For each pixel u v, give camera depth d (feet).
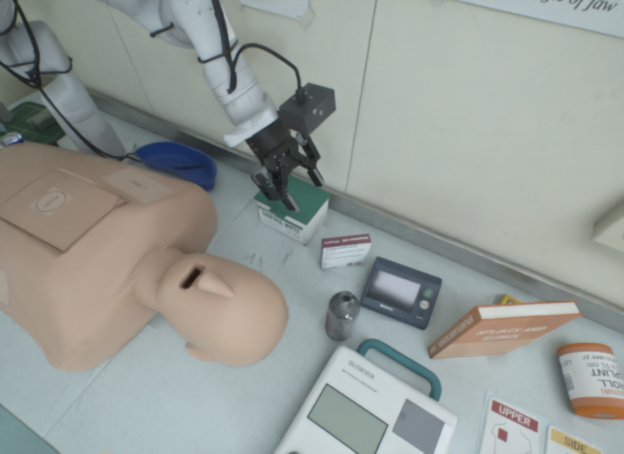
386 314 2.154
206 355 1.640
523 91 1.456
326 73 1.863
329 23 1.648
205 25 1.391
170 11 1.352
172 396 1.885
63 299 1.571
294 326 2.137
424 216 2.324
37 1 2.644
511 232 2.059
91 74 3.054
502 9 1.276
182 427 1.799
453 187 2.019
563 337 2.143
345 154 2.251
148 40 2.359
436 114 1.728
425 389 1.942
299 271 2.369
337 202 2.592
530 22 1.272
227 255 2.429
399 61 1.619
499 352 2.010
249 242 2.500
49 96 2.317
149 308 1.962
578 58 1.282
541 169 1.674
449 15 1.381
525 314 1.484
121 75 2.835
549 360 2.057
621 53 1.212
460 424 1.843
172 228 1.951
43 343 1.679
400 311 2.119
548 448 1.779
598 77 1.295
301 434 1.591
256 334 1.537
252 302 1.546
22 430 4.057
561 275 2.119
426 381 1.967
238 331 1.498
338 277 2.350
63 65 2.176
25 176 1.935
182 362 1.992
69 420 1.804
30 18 2.864
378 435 1.593
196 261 1.636
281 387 1.927
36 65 1.983
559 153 1.575
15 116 3.267
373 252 2.478
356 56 1.706
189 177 2.675
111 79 2.955
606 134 1.424
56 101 2.313
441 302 2.261
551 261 2.075
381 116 1.896
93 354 1.751
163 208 1.918
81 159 2.063
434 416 1.644
